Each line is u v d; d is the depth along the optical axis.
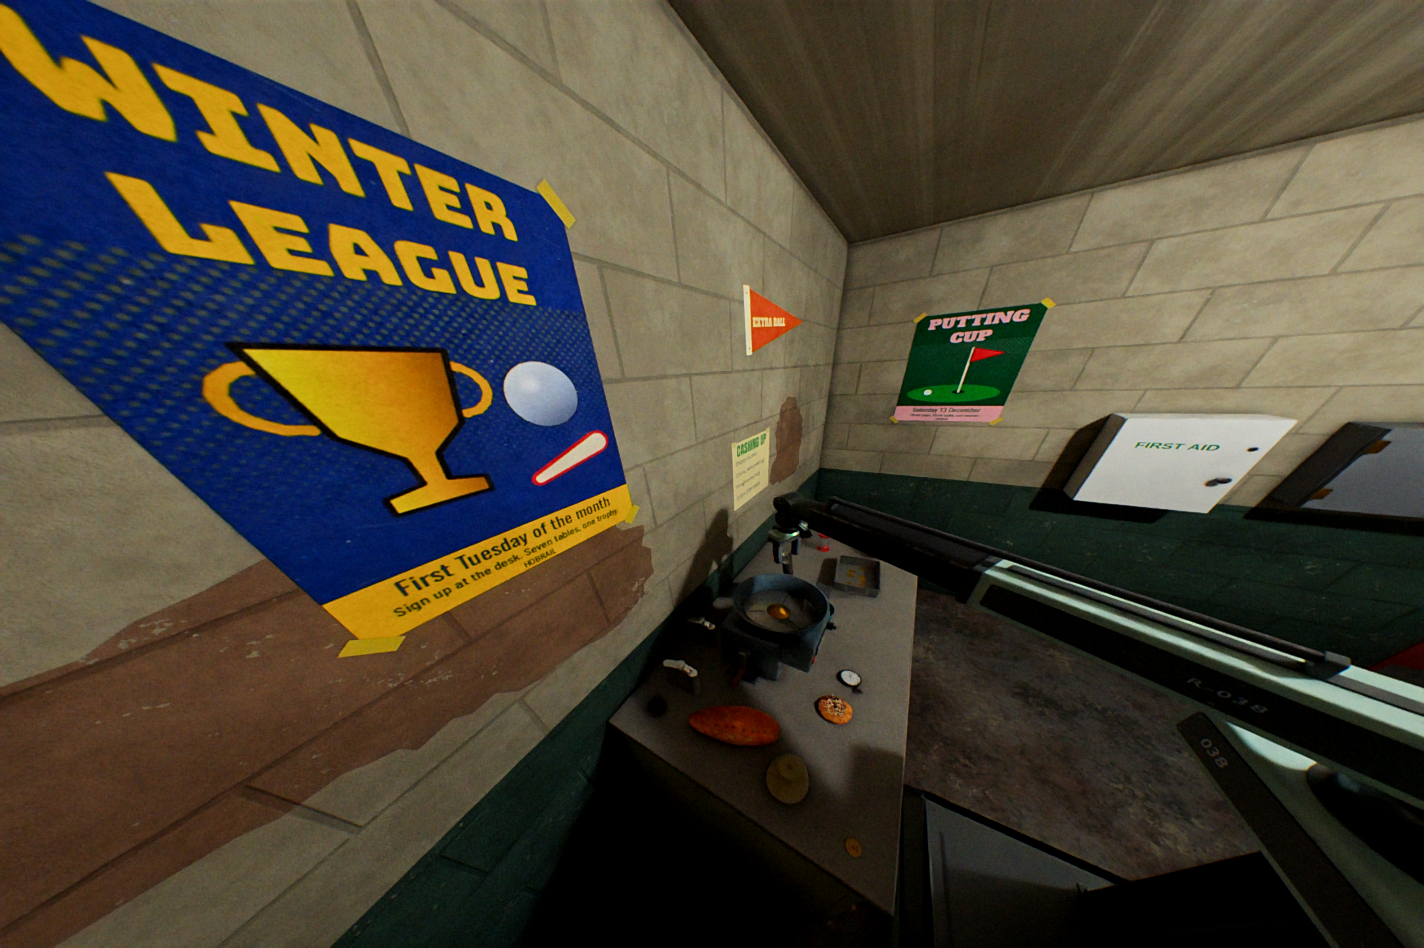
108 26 0.182
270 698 0.298
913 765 1.237
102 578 0.219
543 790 0.642
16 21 0.165
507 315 0.382
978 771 1.207
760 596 0.901
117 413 0.209
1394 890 0.264
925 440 1.699
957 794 1.148
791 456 1.499
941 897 0.794
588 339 0.479
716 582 1.121
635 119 0.457
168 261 0.211
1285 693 0.302
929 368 1.530
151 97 0.195
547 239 0.398
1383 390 1.006
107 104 0.186
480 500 0.408
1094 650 0.407
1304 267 0.965
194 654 0.258
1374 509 1.051
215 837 0.291
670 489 0.752
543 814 0.660
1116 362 1.240
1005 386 1.432
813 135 0.738
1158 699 1.411
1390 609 1.230
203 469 0.240
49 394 0.192
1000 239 1.221
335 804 0.361
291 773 0.323
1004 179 0.979
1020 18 0.508
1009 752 1.258
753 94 0.617
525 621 0.509
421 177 0.297
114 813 0.245
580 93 0.390
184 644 0.253
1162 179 1.001
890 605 1.066
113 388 0.207
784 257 0.946
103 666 0.227
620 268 0.496
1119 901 0.705
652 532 0.735
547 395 0.447
